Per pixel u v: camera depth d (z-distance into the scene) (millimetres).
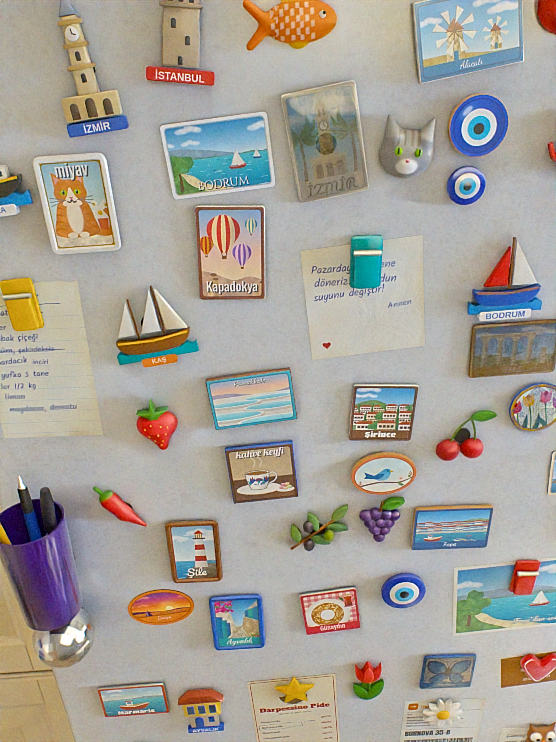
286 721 814
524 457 642
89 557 678
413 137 491
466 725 832
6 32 456
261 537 676
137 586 700
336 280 549
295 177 505
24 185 504
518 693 808
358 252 528
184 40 455
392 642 756
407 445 630
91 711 790
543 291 562
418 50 466
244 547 681
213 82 469
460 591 722
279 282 549
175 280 544
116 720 800
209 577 691
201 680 773
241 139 494
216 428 604
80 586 696
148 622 724
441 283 555
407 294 558
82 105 470
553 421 618
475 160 509
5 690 1032
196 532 662
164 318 551
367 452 632
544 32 470
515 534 688
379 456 627
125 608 714
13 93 474
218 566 682
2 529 579
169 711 796
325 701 799
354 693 795
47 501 582
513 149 506
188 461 628
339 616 727
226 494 648
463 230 534
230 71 473
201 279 540
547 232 538
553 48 475
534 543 695
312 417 611
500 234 537
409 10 460
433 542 680
